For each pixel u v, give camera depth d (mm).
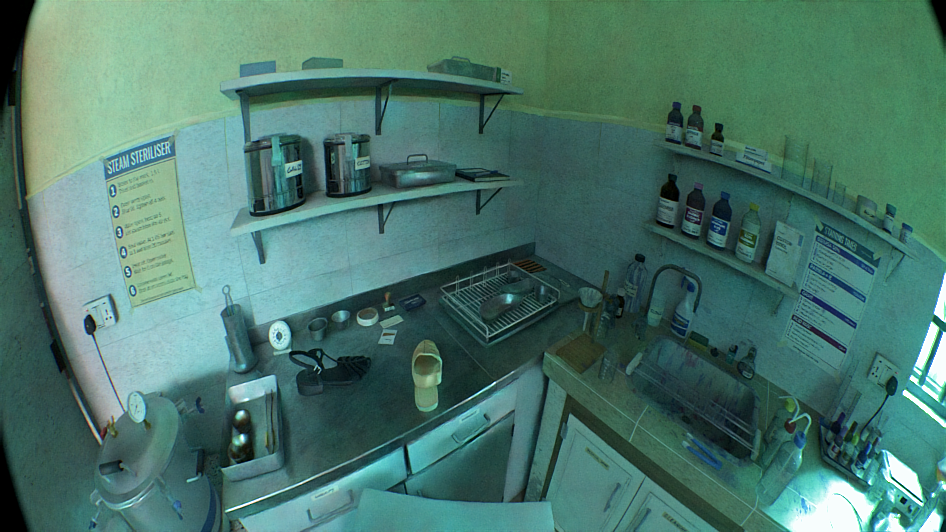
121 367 472
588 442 903
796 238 571
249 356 755
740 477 483
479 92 1126
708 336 970
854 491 270
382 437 651
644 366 908
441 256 1311
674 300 1083
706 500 522
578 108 1299
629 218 1200
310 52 730
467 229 1362
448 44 1026
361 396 752
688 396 937
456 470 867
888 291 312
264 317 864
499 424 943
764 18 532
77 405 291
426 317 1106
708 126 839
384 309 1104
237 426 558
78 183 266
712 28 710
